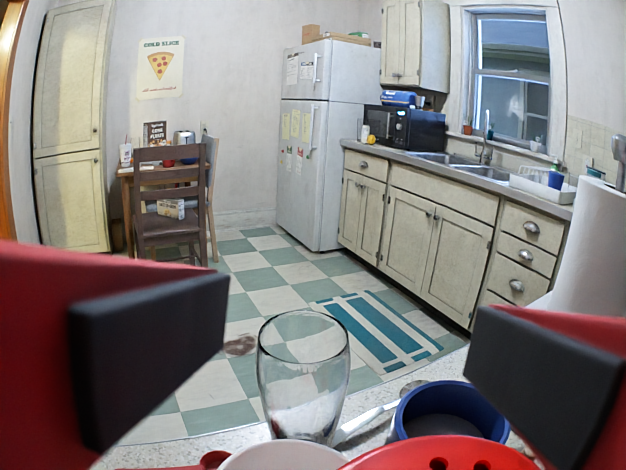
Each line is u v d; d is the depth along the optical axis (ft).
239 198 11.044
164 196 6.281
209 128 9.911
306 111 9.078
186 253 9.403
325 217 9.460
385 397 1.087
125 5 7.386
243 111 10.176
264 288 7.949
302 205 9.874
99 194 7.753
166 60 8.630
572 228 0.814
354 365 5.655
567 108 5.100
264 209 11.491
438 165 6.136
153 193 6.180
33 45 5.309
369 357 5.829
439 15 7.084
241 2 8.869
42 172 6.844
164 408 4.381
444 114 7.830
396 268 7.732
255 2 9.041
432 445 0.276
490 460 0.244
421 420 0.771
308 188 9.459
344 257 9.747
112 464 0.702
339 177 9.250
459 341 6.238
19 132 5.598
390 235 7.769
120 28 7.628
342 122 8.763
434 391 0.767
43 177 6.897
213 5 8.563
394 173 7.413
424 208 6.742
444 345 6.141
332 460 0.617
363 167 8.356
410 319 6.991
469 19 6.923
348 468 0.257
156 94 8.867
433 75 7.574
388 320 6.919
